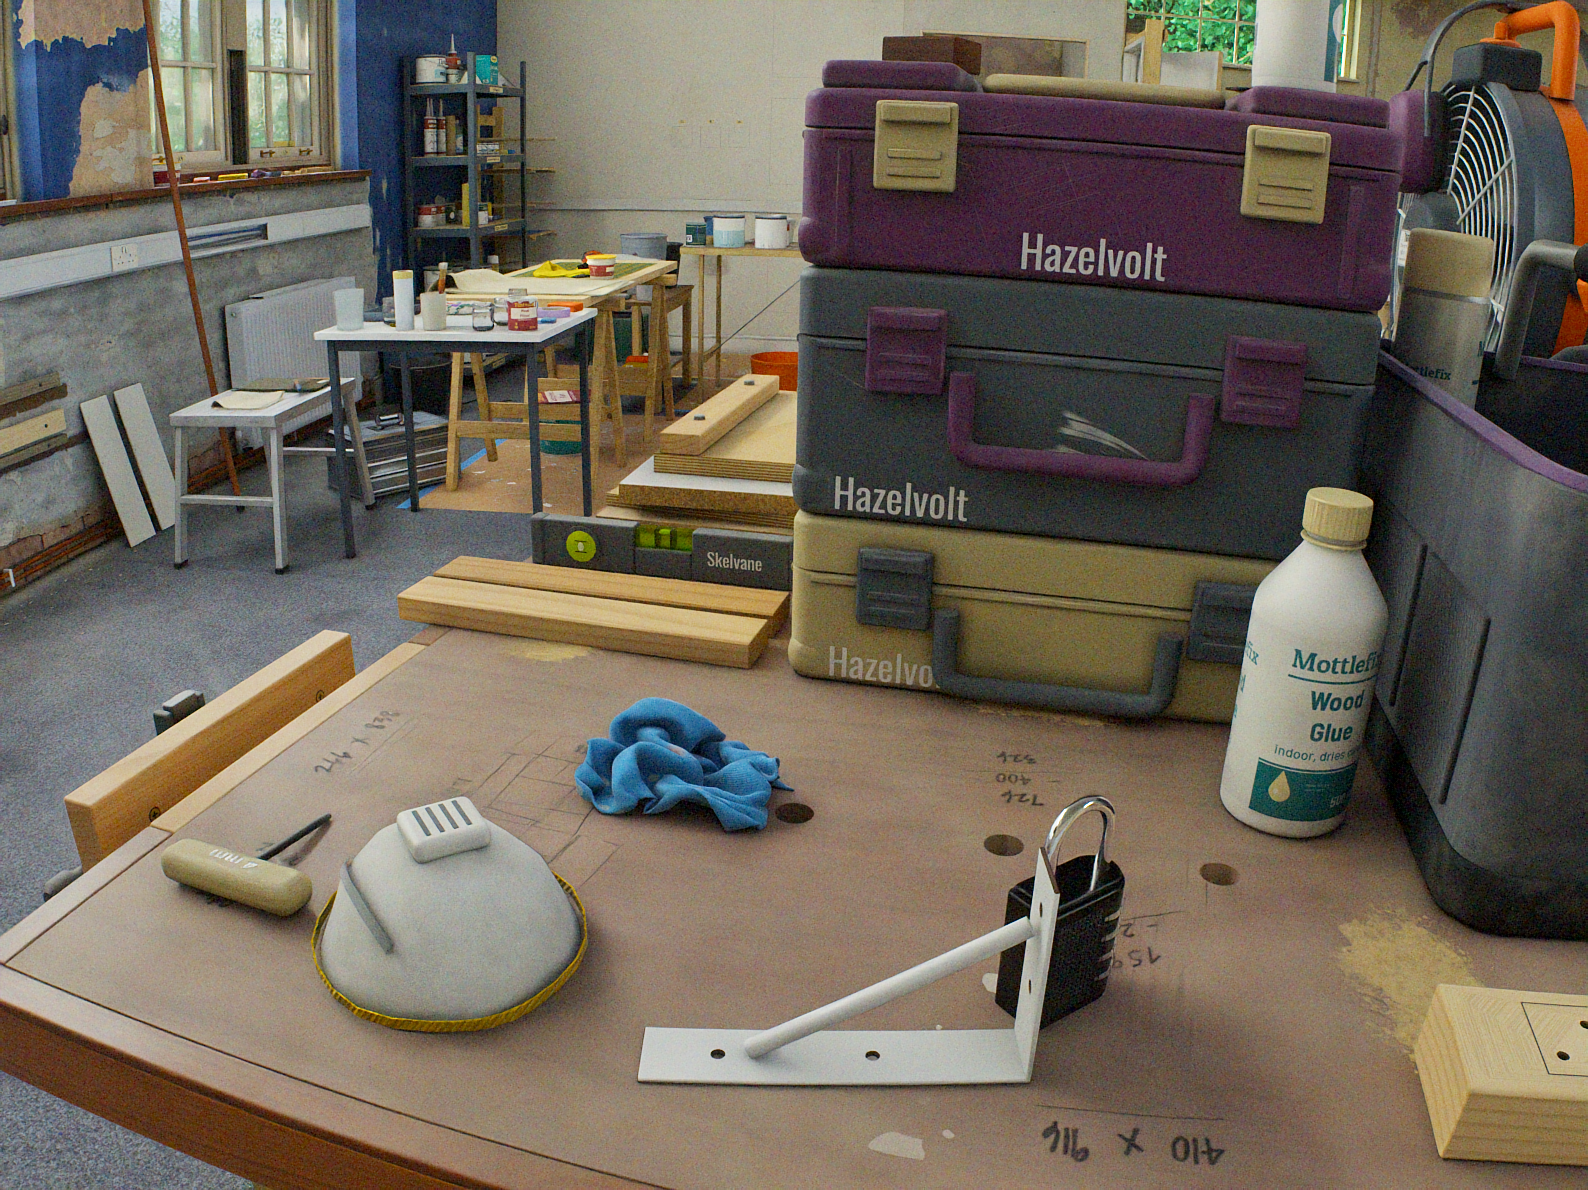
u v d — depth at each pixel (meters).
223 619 3.222
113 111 3.561
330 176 5.084
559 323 3.609
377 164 5.616
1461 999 0.420
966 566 0.722
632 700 0.734
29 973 0.447
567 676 0.763
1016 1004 0.467
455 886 0.461
